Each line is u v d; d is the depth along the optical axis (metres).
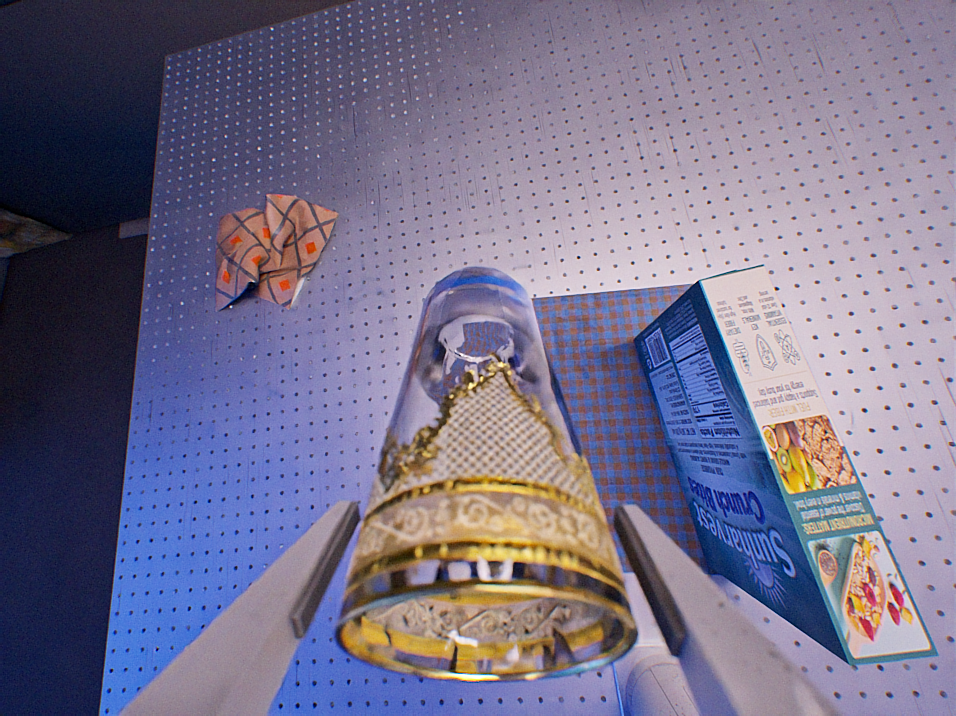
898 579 0.254
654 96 0.588
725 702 0.052
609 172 0.573
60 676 1.355
